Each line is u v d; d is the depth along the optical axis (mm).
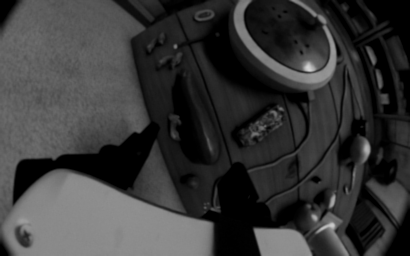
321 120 213
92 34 157
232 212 74
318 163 226
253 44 168
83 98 143
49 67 81
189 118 243
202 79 268
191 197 312
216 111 270
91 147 143
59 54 94
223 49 246
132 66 289
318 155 224
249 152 265
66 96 113
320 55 137
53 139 89
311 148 228
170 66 278
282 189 256
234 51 216
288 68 160
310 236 227
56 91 97
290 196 253
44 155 73
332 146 205
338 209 209
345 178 200
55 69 91
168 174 317
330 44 122
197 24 248
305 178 233
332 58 128
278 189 259
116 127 202
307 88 163
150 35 278
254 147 261
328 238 163
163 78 286
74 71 126
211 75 261
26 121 53
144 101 311
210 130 237
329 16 564
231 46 221
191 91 242
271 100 240
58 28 76
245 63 205
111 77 210
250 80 244
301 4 118
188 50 264
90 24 146
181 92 246
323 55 134
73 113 123
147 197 218
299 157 238
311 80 152
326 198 203
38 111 70
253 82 244
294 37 145
